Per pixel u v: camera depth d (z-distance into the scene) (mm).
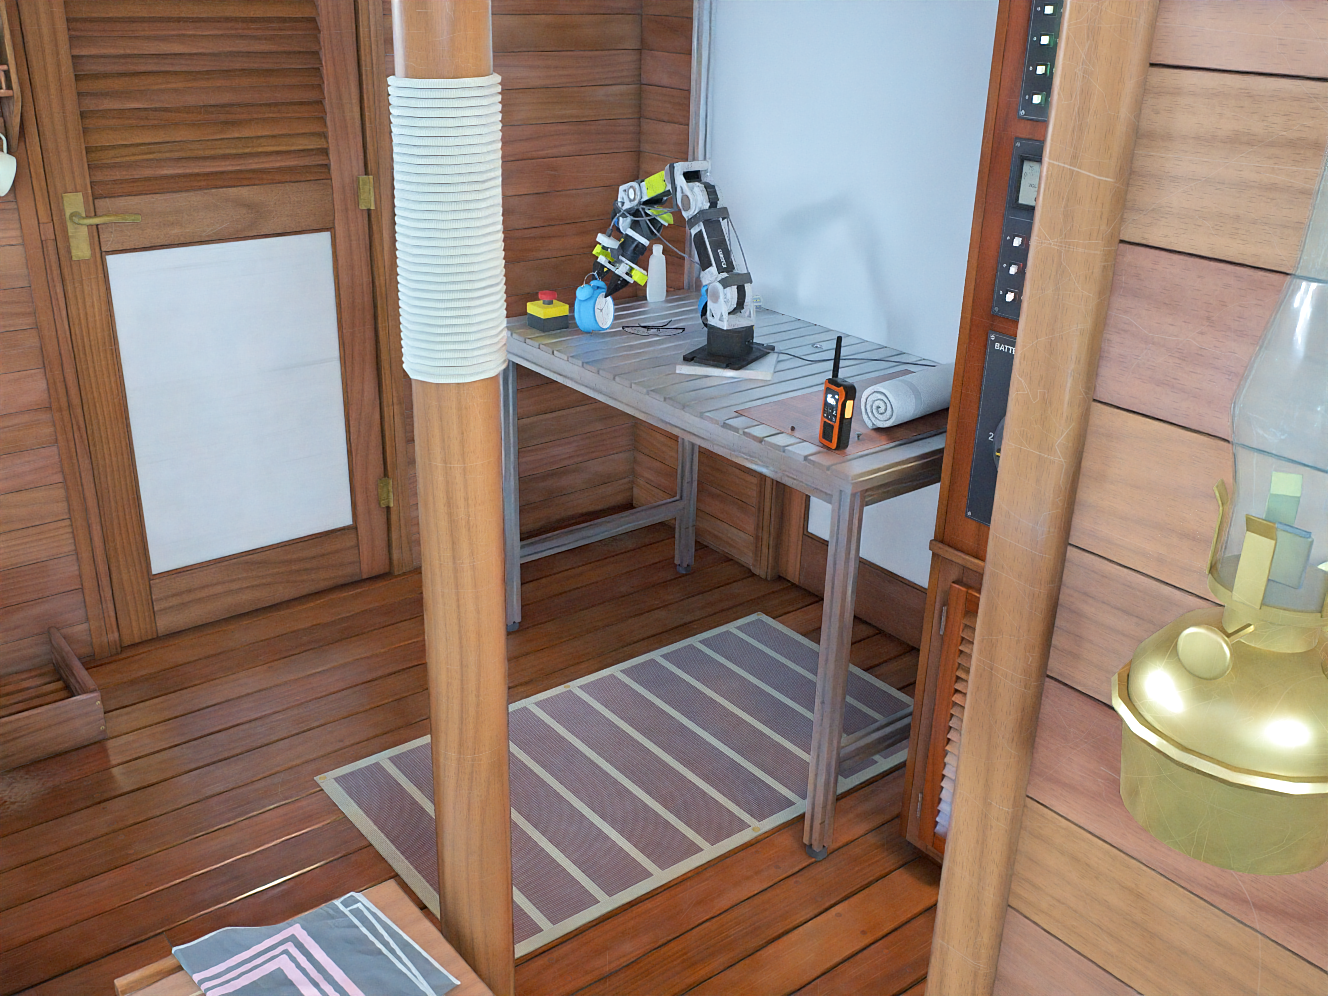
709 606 3325
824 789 2330
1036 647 762
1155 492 686
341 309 3107
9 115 2466
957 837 847
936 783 2232
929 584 2166
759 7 2852
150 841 2391
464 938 1588
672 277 3518
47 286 2658
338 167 2983
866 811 2535
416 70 1186
